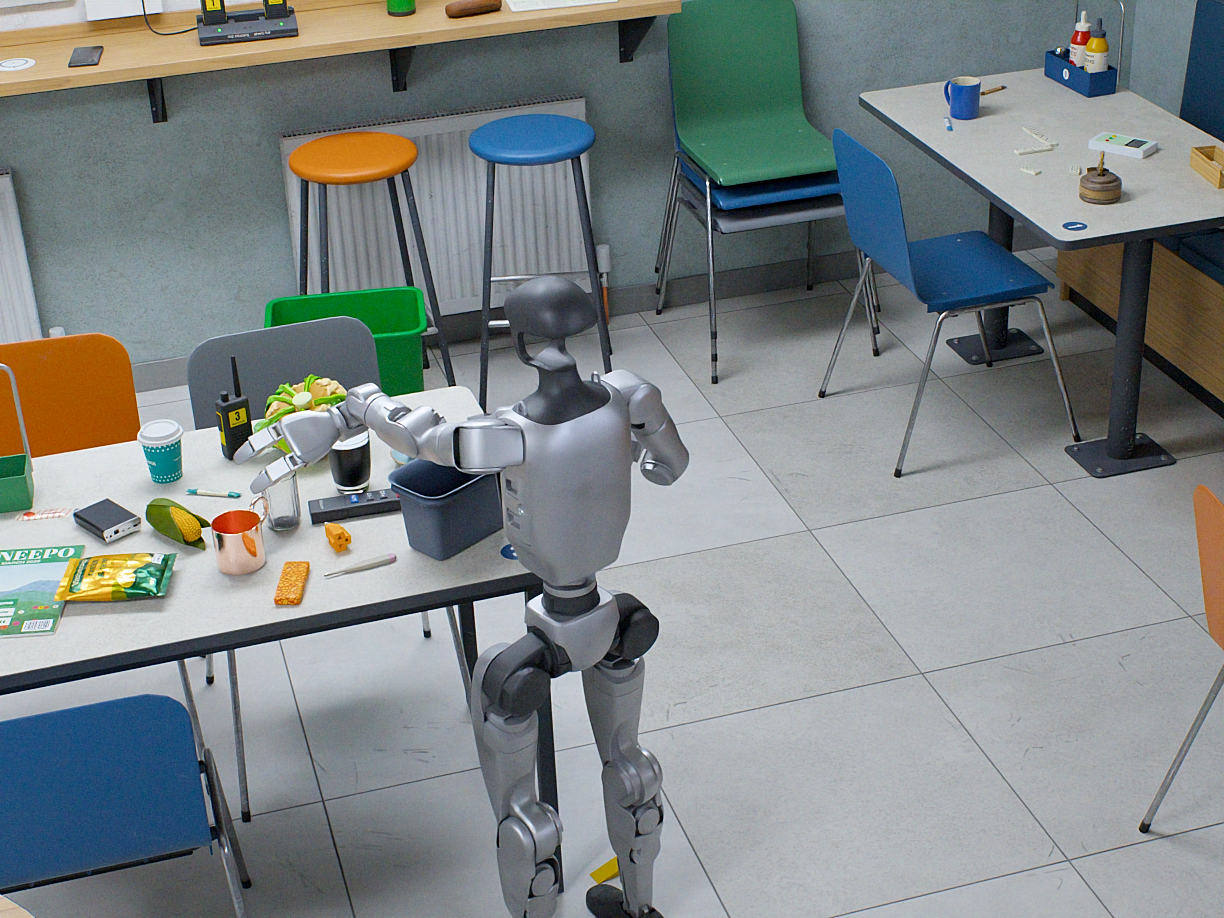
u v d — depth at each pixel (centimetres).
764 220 550.4
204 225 556.1
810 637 443.2
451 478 343.7
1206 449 513.4
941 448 520.0
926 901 363.9
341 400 366.8
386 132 548.9
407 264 556.7
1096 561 466.7
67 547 344.1
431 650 445.1
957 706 417.5
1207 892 362.8
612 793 342.4
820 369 565.6
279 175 556.0
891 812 387.2
